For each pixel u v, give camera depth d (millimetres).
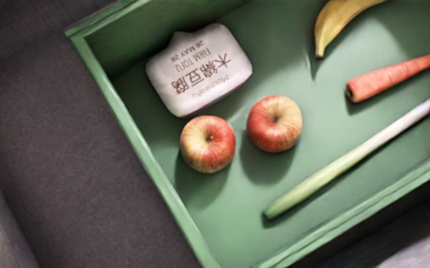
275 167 792
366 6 811
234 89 801
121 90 813
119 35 699
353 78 818
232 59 778
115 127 1018
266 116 743
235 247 771
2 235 878
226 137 735
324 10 807
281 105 743
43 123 1019
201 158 730
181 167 792
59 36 1051
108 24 637
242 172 791
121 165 1005
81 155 1008
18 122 1019
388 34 831
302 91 814
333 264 878
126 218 987
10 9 795
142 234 982
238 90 813
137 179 1001
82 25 632
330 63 822
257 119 741
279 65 821
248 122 757
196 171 791
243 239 773
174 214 594
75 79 1035
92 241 980
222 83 771
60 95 1029
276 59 823
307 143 799
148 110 807
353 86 785
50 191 996
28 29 870
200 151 730
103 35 675
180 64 776
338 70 820
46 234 982
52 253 975
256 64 821
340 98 812
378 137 785
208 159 730
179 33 782
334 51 825
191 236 589
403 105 810
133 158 1008
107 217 988
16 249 905
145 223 986
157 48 808
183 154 748
